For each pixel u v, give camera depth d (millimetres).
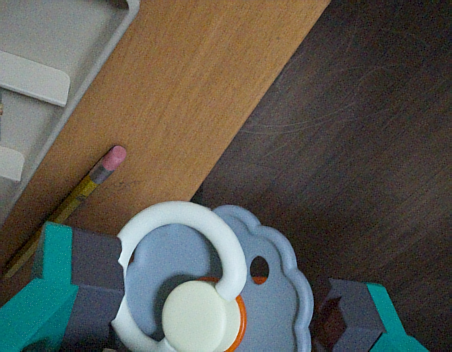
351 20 1279
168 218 129
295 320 118
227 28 222
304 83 1448
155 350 127
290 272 120
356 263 2240
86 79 217
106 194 319
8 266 386
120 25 195
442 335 2919
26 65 228
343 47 1346
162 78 245
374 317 135
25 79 225
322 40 1331
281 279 122
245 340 125
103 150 287
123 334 131
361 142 1633
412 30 1294
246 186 1823
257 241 125
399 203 1887
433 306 2596
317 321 143
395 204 1892
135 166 297
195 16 218
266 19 218
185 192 316
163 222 131
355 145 1645
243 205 1913
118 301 115
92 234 123
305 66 1400
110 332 1198
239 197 1875
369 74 1415
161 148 285
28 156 275
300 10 214
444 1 1220
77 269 114
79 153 289
